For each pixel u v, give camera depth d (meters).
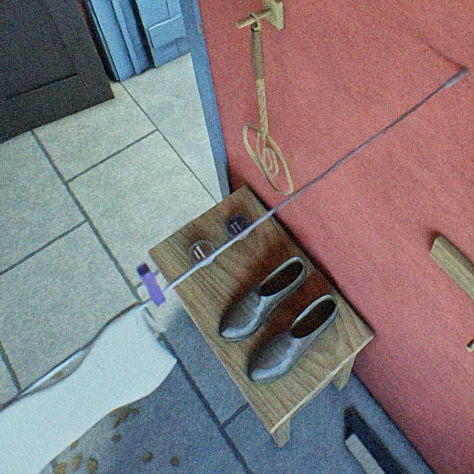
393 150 1.035
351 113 1.093
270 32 1.200
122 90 2.858
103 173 2.544
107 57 2.768
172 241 1.771
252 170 1.814
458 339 1.217
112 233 2.362
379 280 1.412
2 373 2.004
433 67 0.823
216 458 1.869
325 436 1.923
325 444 1.908
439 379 1.423
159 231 2.376
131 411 1.944
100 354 0.525
